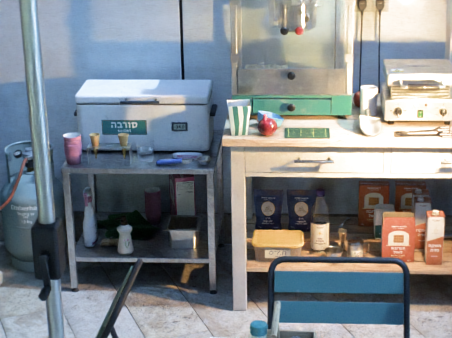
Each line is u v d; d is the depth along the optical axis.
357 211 5.066
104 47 4.867
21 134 5.050
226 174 5.047
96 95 4.599
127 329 4.394
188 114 4.594
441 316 4.446
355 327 4.372
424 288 4.692
